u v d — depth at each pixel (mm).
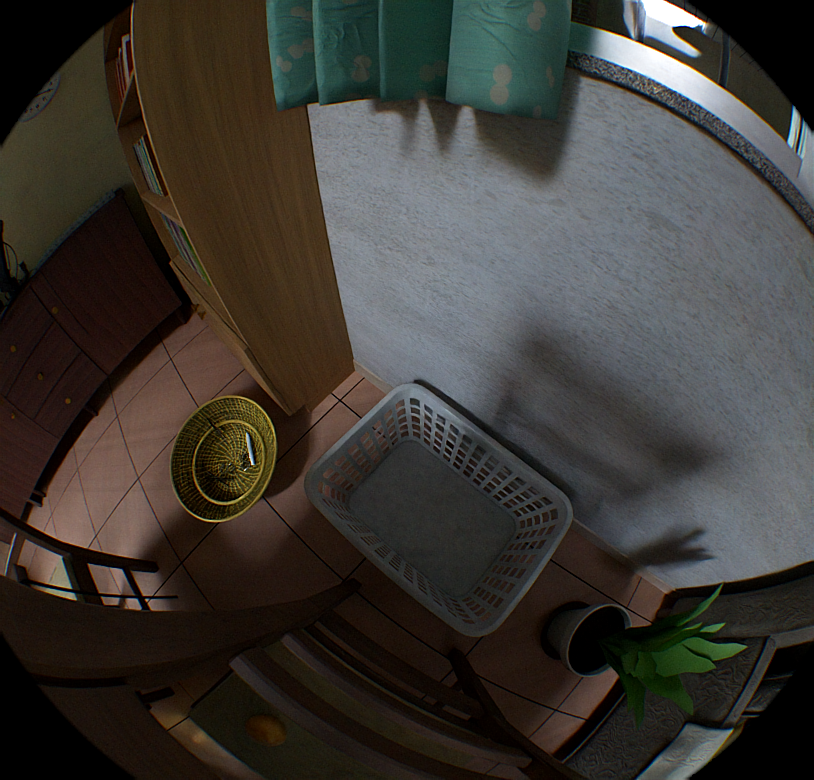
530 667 581
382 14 75
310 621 318
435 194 382
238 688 246
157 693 326
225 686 243
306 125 388
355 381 1096
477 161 302
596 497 624
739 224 127
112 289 777
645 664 240
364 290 702
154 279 949
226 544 769
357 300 758
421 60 129
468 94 134
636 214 220
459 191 354
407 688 563
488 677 575
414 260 518
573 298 359
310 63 145
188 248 632
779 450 183
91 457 855
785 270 100
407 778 68
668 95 88
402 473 919
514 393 594
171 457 786
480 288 465
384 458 936
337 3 74
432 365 738
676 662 222
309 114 371
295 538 802
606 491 580
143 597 302
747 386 210
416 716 175
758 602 192
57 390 667
